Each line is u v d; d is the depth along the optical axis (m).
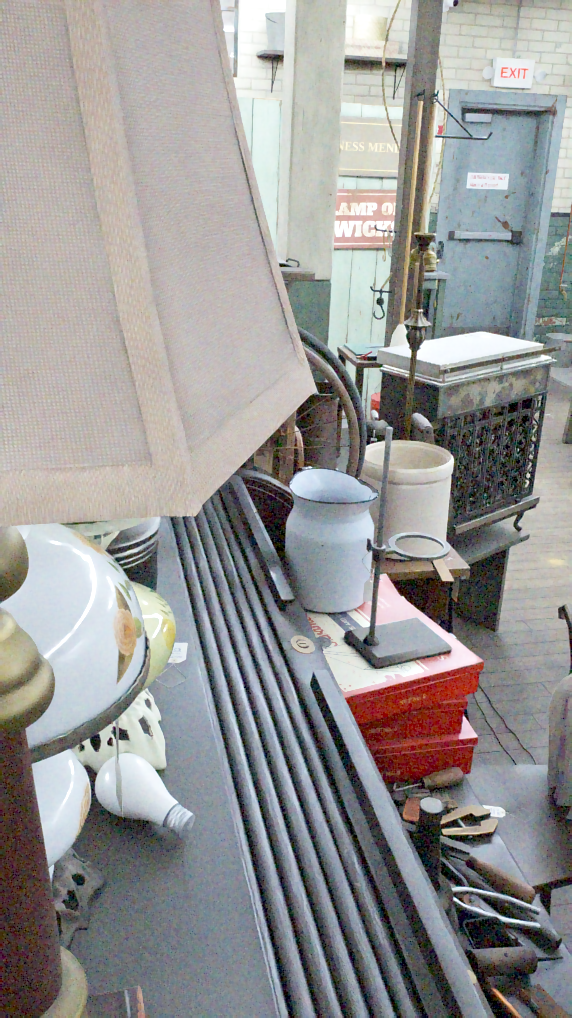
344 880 0.900
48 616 0.594
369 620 1.547
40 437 0.294
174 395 0.310
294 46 3.087
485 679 3.167
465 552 3.213
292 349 0.445
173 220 0.328
